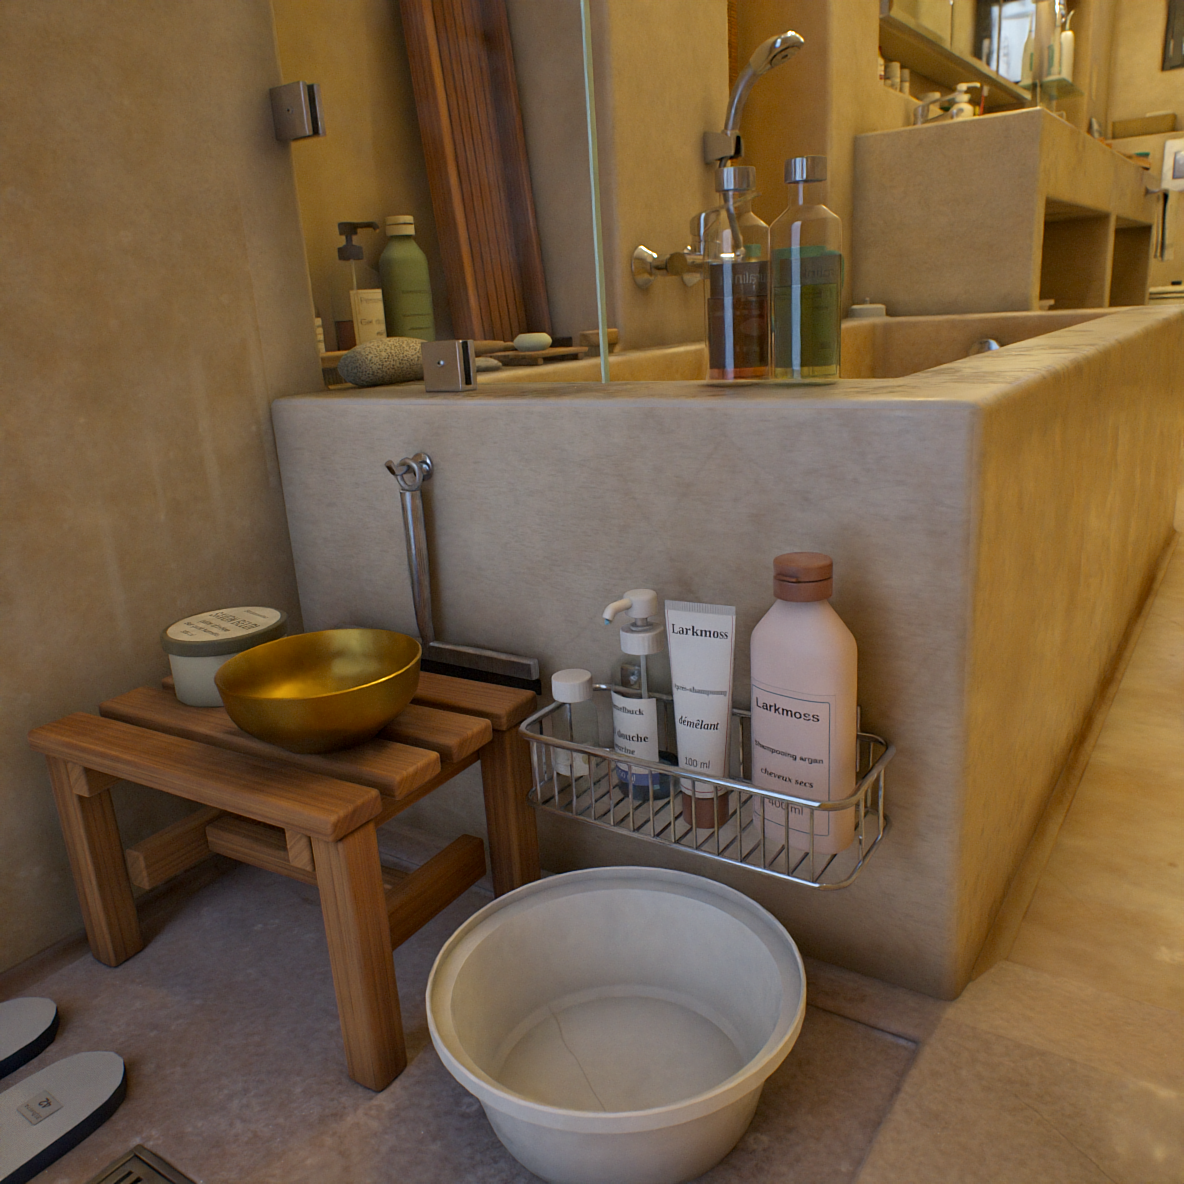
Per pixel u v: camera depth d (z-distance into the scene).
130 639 0.887
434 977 0.667
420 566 0.889
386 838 1.010
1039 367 0.799
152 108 0.850
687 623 0.683
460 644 0.923
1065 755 1.090
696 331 1.680
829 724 0.636
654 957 0.765
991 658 0.709
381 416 0.901
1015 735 0.823
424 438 0.878
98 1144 0.663
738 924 0.720
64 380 0.813
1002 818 0.815
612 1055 0.708
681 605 0.682
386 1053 0.691
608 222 1.457
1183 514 2.235
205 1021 0.775
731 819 0.802
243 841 0.856
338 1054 0.731
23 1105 0.680
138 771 0.720
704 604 0.674
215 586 0.954
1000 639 0.728
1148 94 4.841
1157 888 0.892
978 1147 0.607
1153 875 0.911
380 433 0.907
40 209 0.783
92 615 0.855
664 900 0.760
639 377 1.415
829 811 0.653
